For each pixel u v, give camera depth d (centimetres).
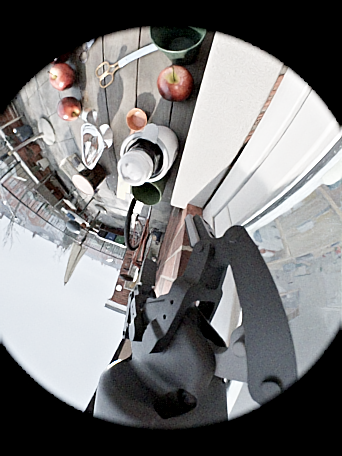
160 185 24.4
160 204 173.9
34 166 72.2
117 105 12.5
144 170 12.6
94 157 23.4
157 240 260.9
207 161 15.1
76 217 144.6
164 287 27.1
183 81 5.8
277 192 5.8
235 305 7.3
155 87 9.0
